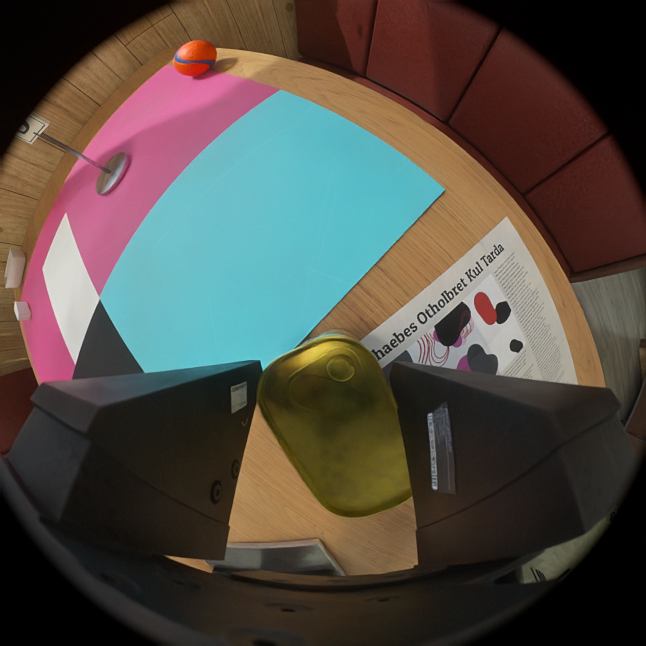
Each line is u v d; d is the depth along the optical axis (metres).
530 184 0.346
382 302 0.177
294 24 0.301
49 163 0.200
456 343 0.172
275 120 0.175
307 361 0.102
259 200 0.180
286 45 0.383
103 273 0.201
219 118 0.180
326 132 0.171
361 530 0.188
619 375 0.719
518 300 0.163
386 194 0.170
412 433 0.075
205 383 0.057
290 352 0.100
